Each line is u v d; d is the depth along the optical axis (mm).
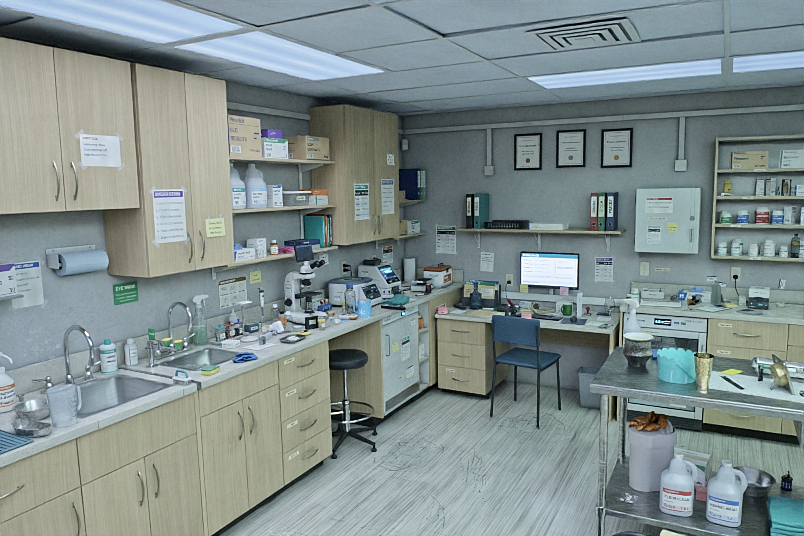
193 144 3207
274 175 4287
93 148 2697
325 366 3878
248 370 3208
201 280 3730
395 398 4754
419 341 5317
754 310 4236
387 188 5055
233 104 3866
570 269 5210
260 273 4201
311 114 4590
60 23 2466
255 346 3554
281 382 3495
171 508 2817
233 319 3843
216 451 3060
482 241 5670
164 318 3493
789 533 2609
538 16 2577
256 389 3307
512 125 5374
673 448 3082
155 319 3437
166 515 2792
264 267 4238
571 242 5280
